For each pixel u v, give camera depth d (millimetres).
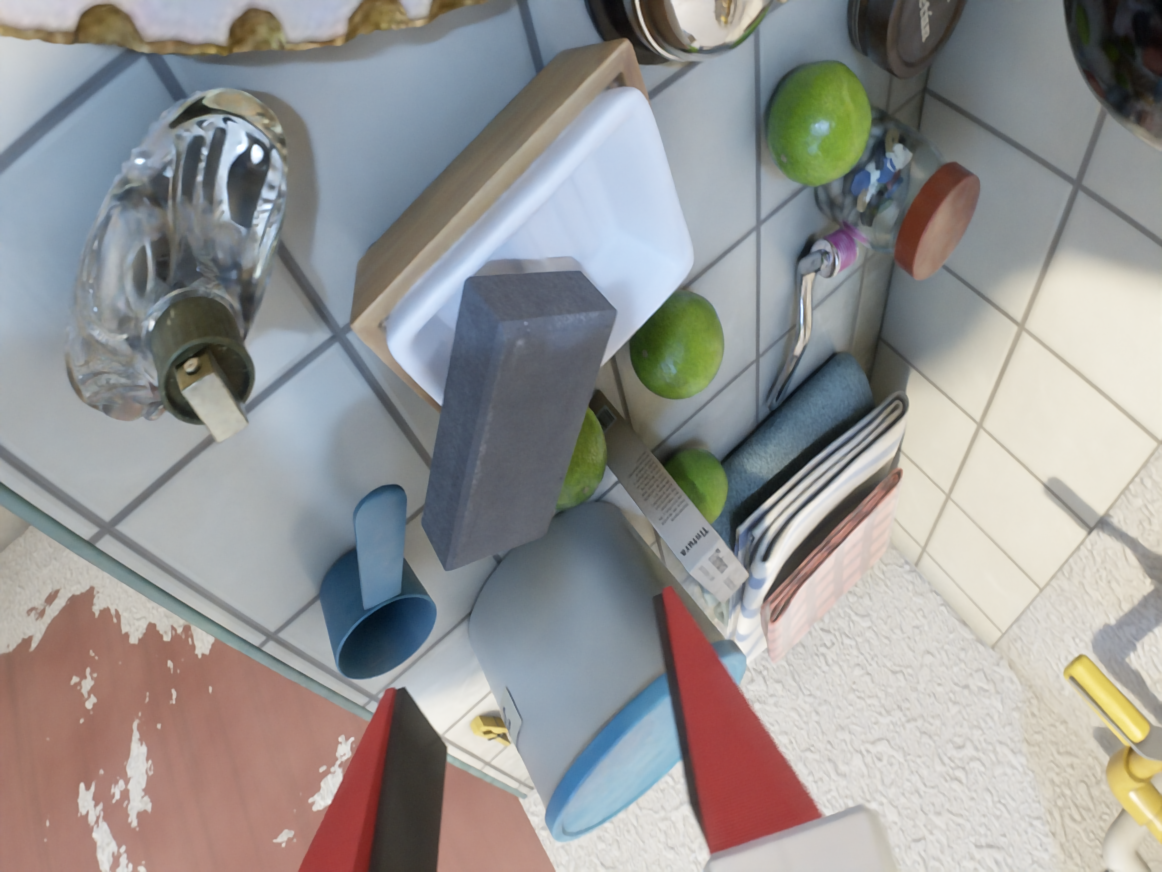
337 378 266
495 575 415
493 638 409
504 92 239
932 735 666
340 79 202
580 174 253
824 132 297
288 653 343
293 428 266
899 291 530
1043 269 396
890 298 544
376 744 106
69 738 889
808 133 299
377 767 103
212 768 823
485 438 224
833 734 690
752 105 321
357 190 227
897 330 558
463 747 547
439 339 242
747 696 728
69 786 853
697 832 677
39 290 180
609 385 381
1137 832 475
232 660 891
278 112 196
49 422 202
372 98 212
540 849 701
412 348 219
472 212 216
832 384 525
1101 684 327
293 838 761
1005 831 609
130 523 242
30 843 823
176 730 859
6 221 164
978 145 391
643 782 444
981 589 645
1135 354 364
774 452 516
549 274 232
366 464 302
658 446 457
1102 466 430
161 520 251
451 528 247
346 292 246
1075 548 494
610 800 416
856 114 297
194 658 906
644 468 349
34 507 214
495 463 235
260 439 259
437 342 239
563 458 259
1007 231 406
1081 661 335
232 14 144
